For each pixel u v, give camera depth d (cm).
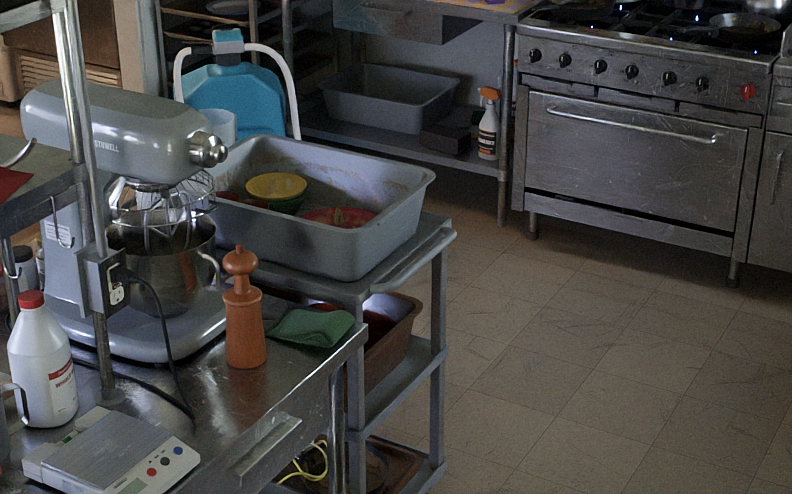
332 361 250.0
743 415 380.7
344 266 271.0
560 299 445.5
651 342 418.9
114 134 233.5
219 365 246.3
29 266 270.9
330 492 276.3
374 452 328.6
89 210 217.2
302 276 277.1
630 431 373.5
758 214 426.9
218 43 455.3
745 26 434.0
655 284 455.0
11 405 234.2
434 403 321.0
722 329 426.3
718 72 414.4
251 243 282.1
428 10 470.0
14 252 270.2
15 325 221.1
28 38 581.1
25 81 602.4
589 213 461.4
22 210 201.7
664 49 417.1
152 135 229.7
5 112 615.8
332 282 274.5
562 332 425.0
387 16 476.7
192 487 215.0
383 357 298.9
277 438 232.7
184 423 228.7
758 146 417.8
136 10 528.0
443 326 311.0
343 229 264.6
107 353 230.7
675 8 480.7
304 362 247.1
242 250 237.2
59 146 242.5
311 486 321.0
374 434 341.8
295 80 550.2
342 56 581.3
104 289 216.6
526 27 439.7
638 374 401.4
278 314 264.1
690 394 391.0
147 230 244.7
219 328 253.9
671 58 417.2
